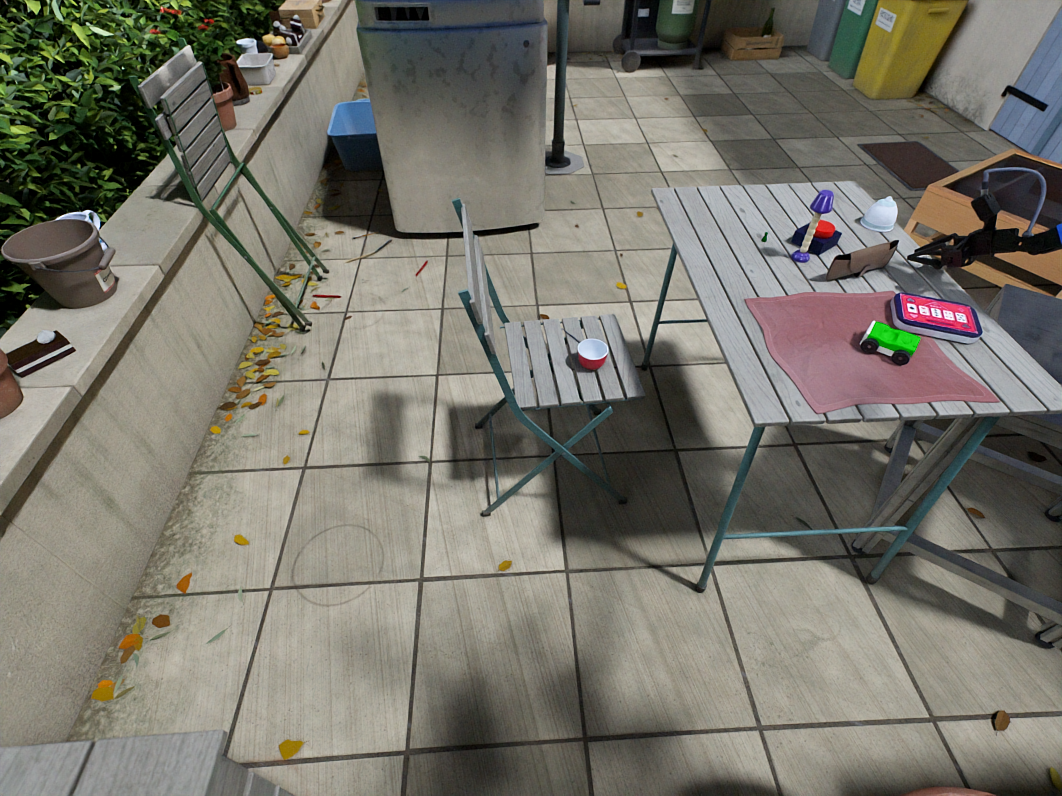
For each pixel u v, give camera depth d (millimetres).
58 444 1299
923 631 1463
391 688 1366
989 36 3618
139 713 1334
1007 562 1596
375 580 1556
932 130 3673
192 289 1875
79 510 1353
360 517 1693
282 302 2185
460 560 1596
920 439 1903
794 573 1571
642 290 2487
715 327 1186
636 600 1515
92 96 1956
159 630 1465
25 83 1793
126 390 1533
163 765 599
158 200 1912
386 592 1532
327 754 1273
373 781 1239
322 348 2221
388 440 1897
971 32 3749
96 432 1417
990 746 1289
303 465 1827
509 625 1469
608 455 1852
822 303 1240
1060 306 1355
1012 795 1228
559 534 1651
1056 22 3203
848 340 1150
